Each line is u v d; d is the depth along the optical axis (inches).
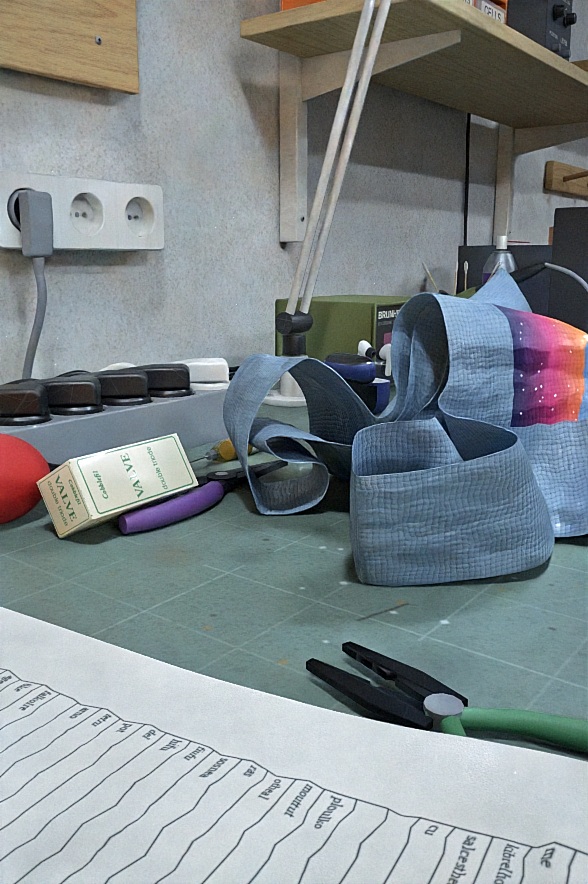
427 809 7.58
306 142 39.57
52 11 27.46
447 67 40.08
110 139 31.56
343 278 45.95
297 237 40.05
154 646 11.32
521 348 15.70
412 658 11.00
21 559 14.58
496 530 13.06
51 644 11.33
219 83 35.90
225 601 12.81
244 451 16.98
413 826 7.39
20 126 28.37
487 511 12.85
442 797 7.70
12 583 13.50
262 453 22.53
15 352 29.47
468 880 6.69
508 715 9.06
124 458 15.96
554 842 6.80
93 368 32.45
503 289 22.08
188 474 17.06
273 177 39.78
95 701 9.87
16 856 7.22
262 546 15.26
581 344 16.39
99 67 29.30
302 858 7.16
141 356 34.43
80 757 8.72
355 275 46.91
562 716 8.98
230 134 36.92
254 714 9.46
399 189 49.52
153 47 32.63
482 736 9.20
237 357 39.48
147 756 8.69
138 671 10.59
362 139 45.54
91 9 28.69
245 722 9.30
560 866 6.60
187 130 34.75
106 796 8.03
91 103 30.61
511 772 7.87
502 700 9.95
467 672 10.63
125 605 12.65
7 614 12.28
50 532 16.01
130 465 16.00
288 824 7.59
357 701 9.57
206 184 36.12
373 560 13.08
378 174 47.38
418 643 11.42
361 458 13.66
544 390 16.11
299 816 7.69
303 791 8.04
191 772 8.38
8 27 26.25
